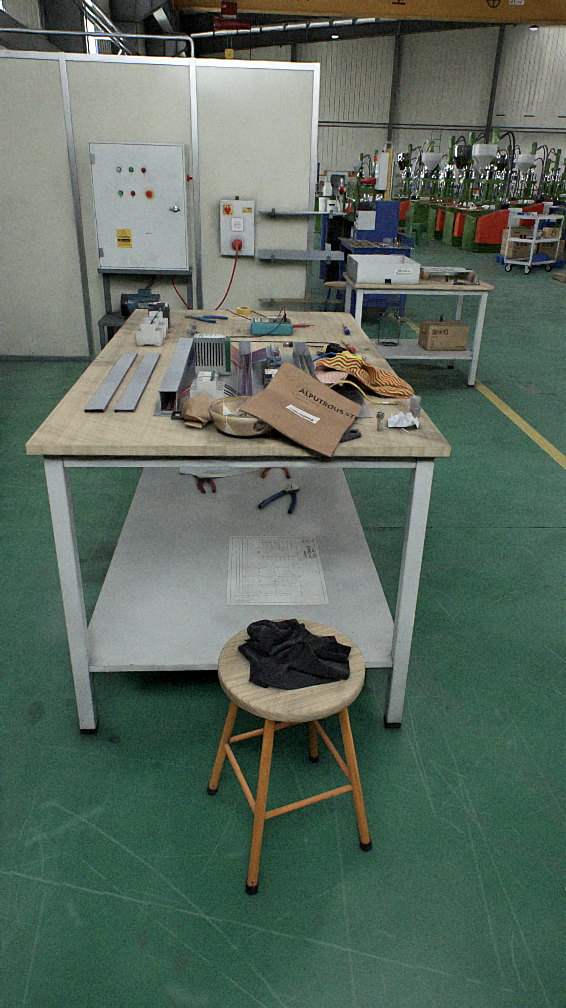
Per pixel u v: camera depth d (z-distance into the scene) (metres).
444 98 31.569
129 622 1.881
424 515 1.573
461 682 2.026
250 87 4.582
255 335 2.447
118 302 5.129
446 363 5.555
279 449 1.457
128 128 4.646
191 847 1.509
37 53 4.436
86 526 2.853
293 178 4.831
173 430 1.522
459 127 32.112
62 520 1.529
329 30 30.060
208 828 1.554
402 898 1.416
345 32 30.123
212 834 1.540
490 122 31.836
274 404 1.490
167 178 4.546
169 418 1.596
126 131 4.653
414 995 1.251
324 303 5.048
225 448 1.449
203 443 1.453
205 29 25.702
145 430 1.517
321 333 2.507
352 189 7.987
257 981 1.265
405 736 1.824
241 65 4.522
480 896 1.425
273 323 2.438
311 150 4.757
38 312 5.130
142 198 4.590
